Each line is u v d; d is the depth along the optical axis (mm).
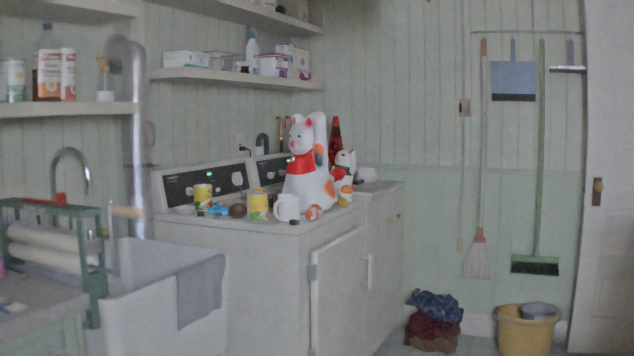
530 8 2644
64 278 1261
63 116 1733
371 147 3132
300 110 3297
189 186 2215
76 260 1207
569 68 2538
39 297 1062
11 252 1328
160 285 1373
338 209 2153
